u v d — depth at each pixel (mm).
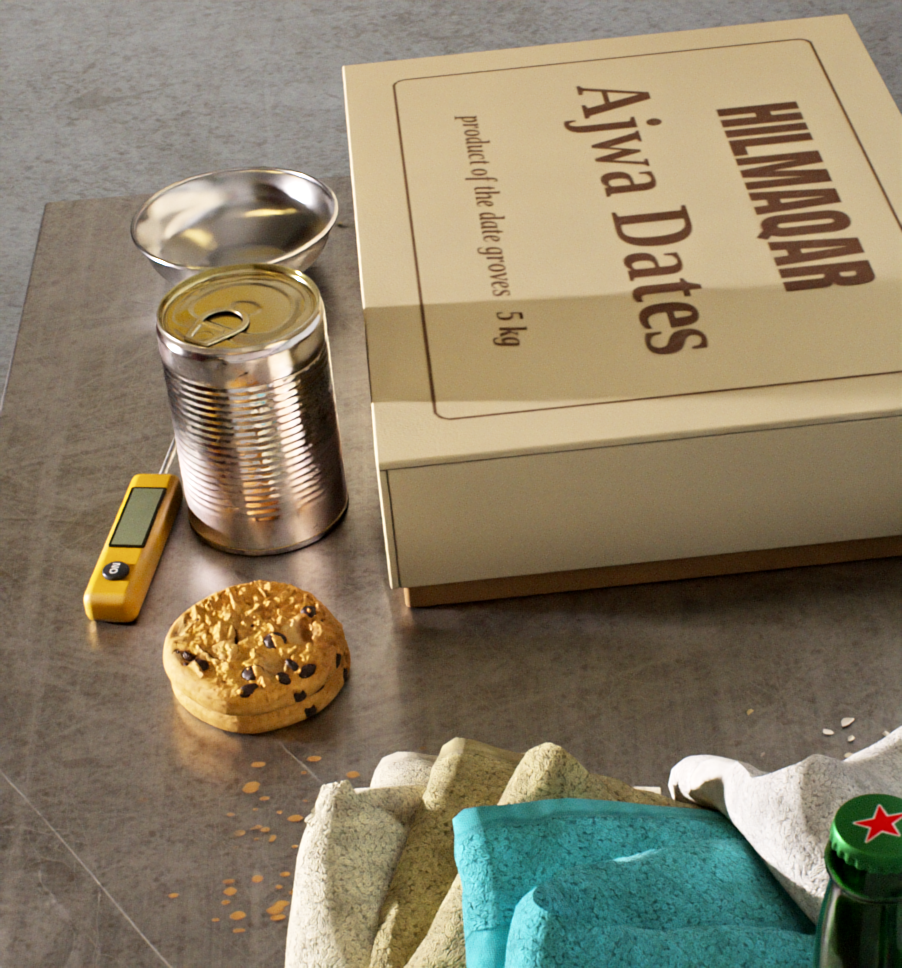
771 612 952
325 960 760
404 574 954
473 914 725
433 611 970
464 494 932
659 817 757
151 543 1002
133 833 874
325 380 988
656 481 935
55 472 1079
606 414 936
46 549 1029
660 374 957
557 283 1024
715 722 899
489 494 933
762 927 712
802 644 933
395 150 1143
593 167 1111
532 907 682
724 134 1129
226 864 856
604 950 679
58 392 1136
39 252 1256
